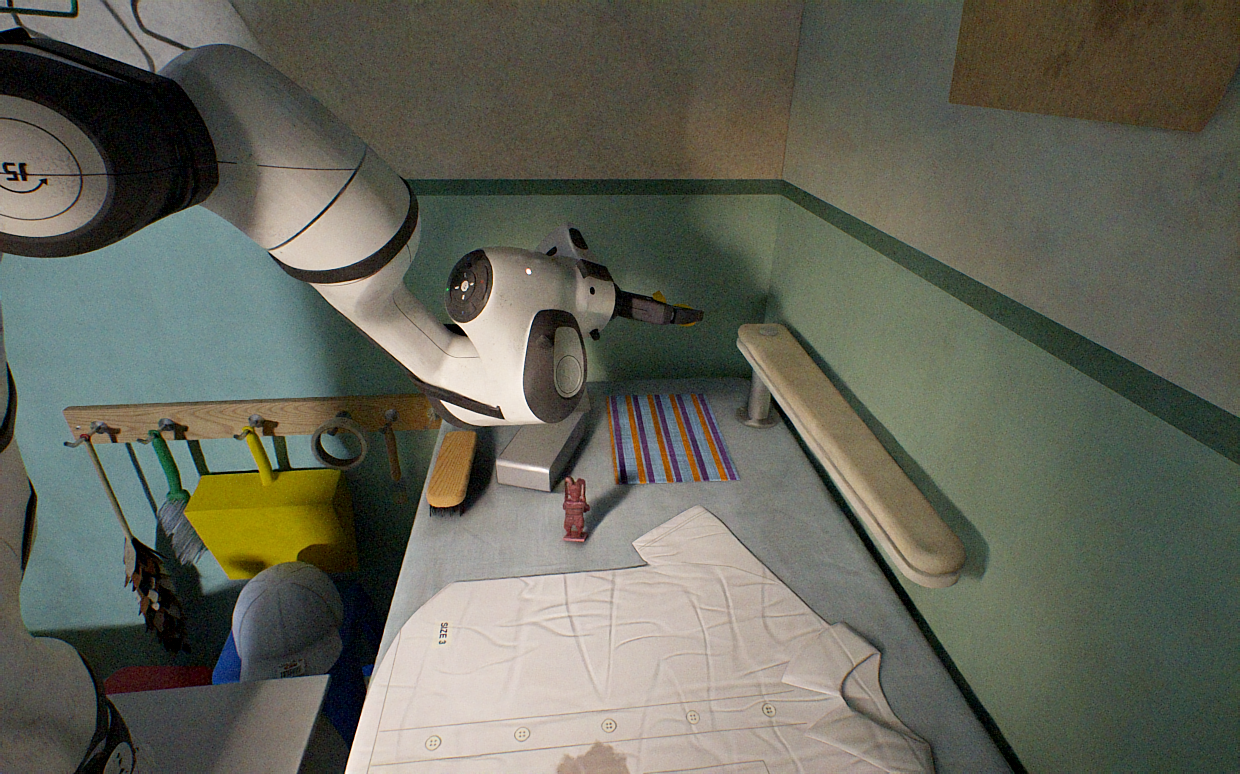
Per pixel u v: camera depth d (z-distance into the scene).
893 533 0.579
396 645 0.624
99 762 0.535
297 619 1.052
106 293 1.025
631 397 1.094
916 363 0.693
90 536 1.231
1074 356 0.482
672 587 0.702
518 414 0.622
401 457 1.232
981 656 0.604
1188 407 0.397
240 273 1.035
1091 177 0.461
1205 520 0.389
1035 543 0.529
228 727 0.706
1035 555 0.530
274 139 0.410
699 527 0.790
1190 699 0.403
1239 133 0.362
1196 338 0.390
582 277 0.665
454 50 0.925
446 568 0.726
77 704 0.517
